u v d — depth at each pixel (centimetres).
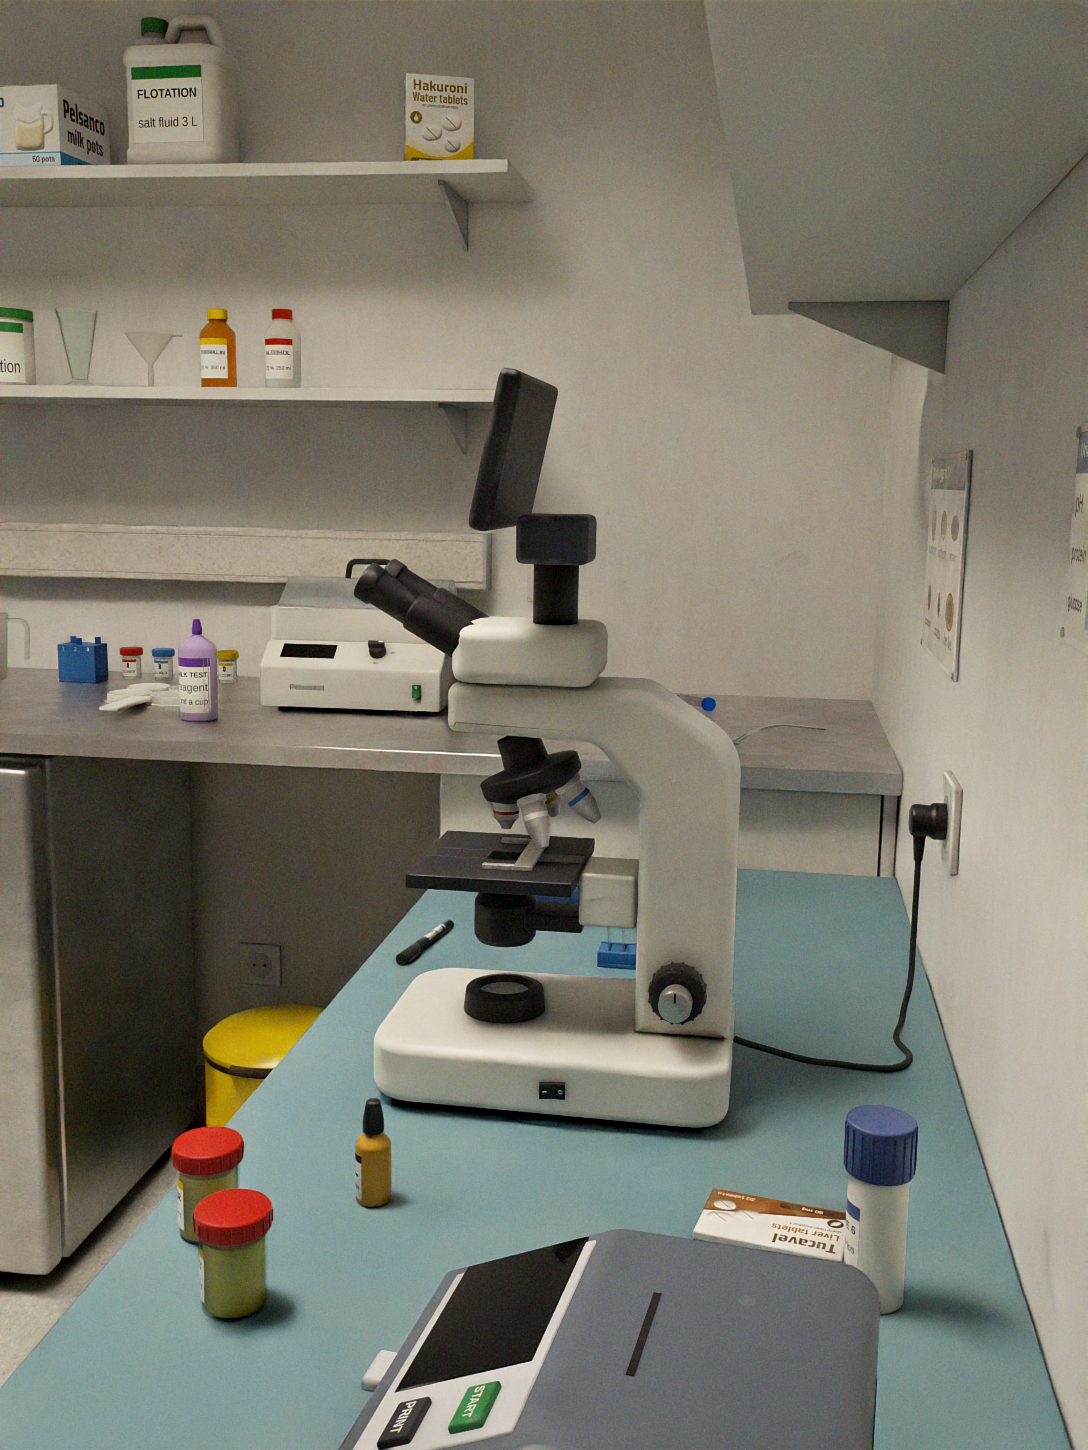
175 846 260.3
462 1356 69.5
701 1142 112.2
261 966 276.4
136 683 256.6
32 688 248.8
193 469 263.0
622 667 256.2
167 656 258.8
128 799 240.4
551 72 241.4
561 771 116.9
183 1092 269.1
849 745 206.6
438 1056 115.2
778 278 142.1
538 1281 74.3
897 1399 81.5
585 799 119.1
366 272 251.9
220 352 236.8
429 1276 93.0
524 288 247.9
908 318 158.7
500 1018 120.7
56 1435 77.6
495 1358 68.1
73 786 221.2
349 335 254.2
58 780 216.5
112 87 253.7
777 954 157.0
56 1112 222.9
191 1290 91.2
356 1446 65.3
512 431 107.6
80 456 266.0
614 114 240.8
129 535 262.0
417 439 255.3
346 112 247.9
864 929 166.4
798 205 104.7
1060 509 91.8
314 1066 125.5
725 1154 110.3
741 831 195.6
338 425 257.2
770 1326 68.6
